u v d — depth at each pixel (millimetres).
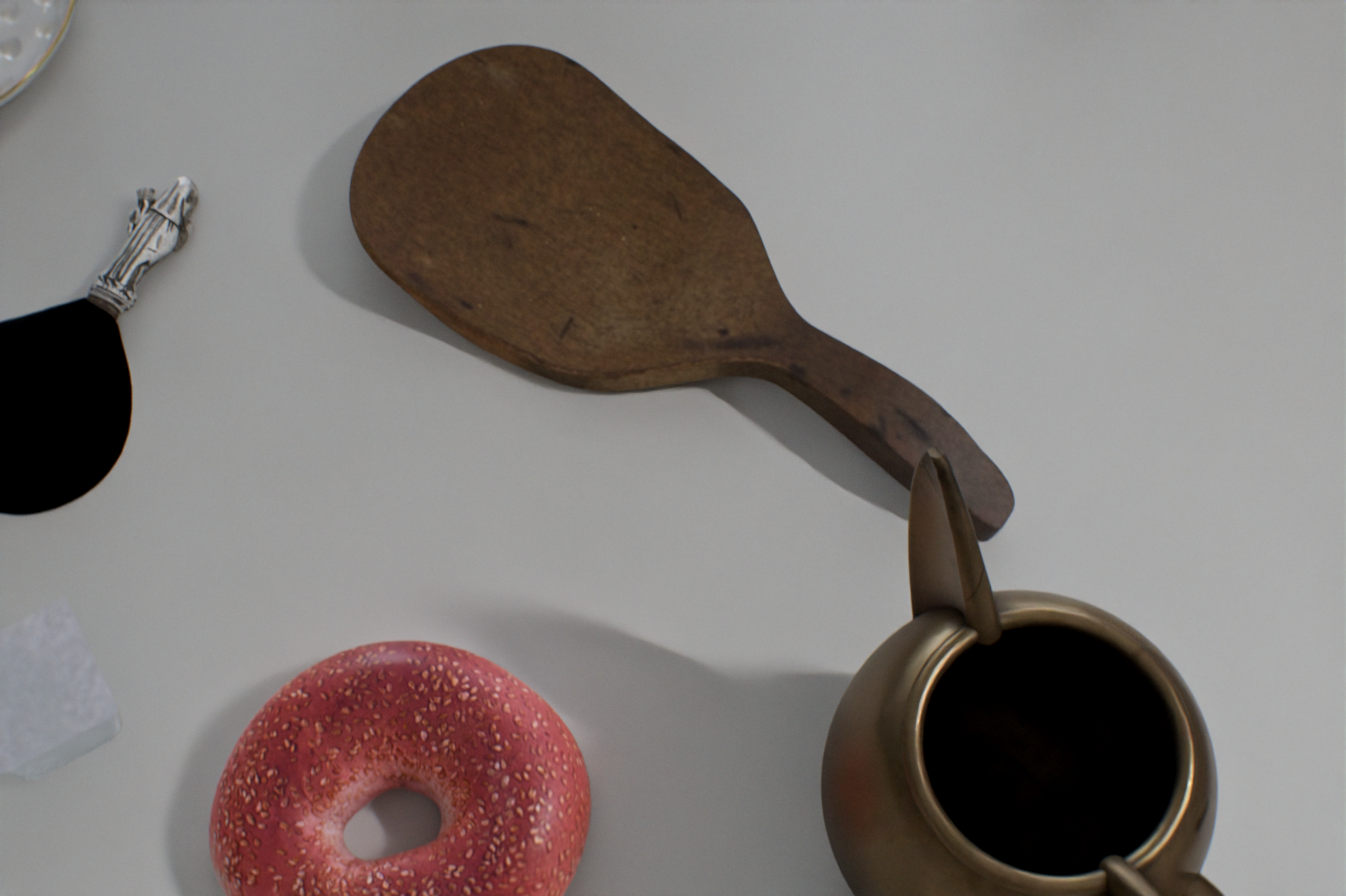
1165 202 519
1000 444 481
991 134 530
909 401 465
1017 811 427
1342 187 523
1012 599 371
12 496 464
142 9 548
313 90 534
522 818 405
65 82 535
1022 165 525
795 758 440
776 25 548
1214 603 460
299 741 416
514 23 547
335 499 471
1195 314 502
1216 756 441
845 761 368
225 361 490
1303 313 502
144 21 546
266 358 491
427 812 432
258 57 540
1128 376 492
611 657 452
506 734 414
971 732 430
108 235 509
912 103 535
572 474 476
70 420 468
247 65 538
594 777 437
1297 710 447
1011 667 418
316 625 455
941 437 462
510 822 404
